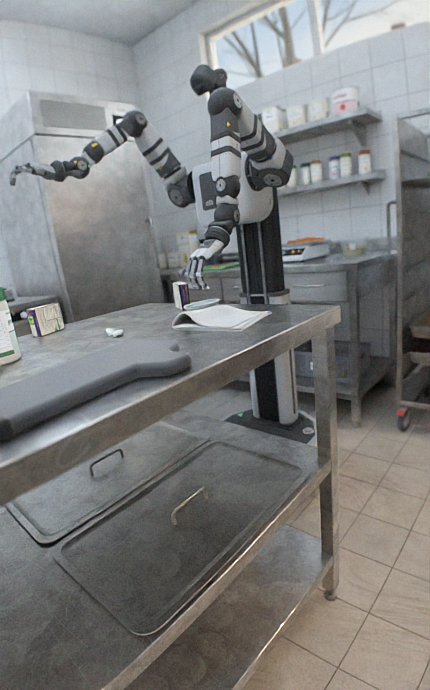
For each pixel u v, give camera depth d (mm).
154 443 1118
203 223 1376
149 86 3122
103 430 416
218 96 910
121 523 796
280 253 1488
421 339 2045
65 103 1981
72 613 590
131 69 3129
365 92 2090
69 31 2648
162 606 587
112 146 1205
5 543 768
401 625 981
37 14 2317
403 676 843
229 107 919
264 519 751
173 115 3060
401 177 1614
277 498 812
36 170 1062
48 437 380
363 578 1159
